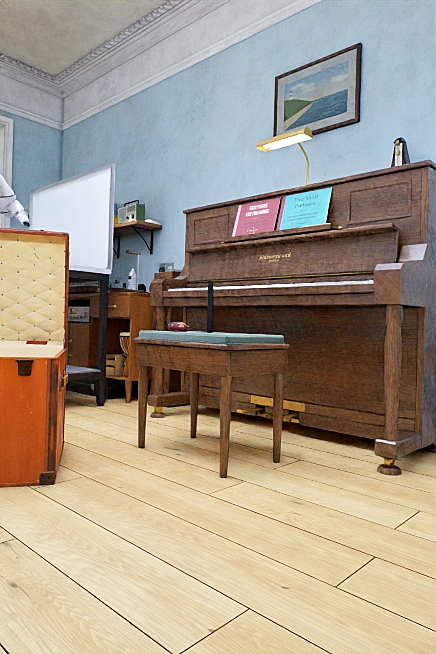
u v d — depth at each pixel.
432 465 1.938
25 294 2.011
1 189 2.966
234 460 1.926
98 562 1.083
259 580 1.026
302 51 2.830
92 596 0.948
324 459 1.981
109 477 1.672
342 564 1.107
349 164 2.604
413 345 1.997
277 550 1.166
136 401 3.280
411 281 1.847
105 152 4.223
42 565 1.062
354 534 1.269
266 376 2.516
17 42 3.941
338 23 2.670
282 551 1.162
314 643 0.827
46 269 2.000
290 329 2.419
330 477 1.746
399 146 2.291
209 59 3.361
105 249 3.130
